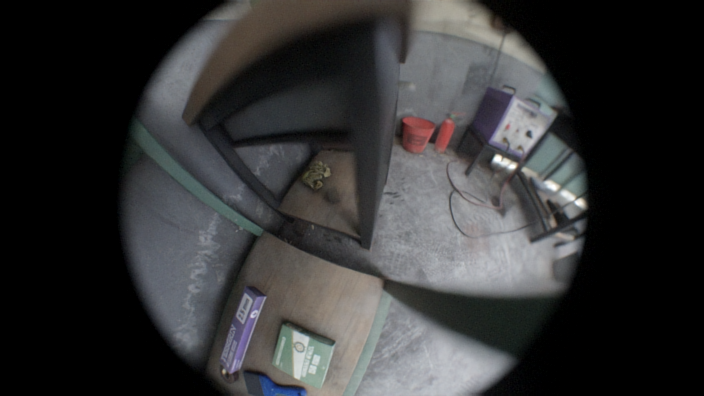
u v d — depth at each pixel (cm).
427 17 23.9
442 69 49.8
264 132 21.4
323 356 17.6
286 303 29.5
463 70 42.9
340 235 60.9
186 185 16.5
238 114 18.1
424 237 55.0
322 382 12.3
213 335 18.6
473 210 58.5
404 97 79.6
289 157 62.8
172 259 14.0
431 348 24.5
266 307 28.1
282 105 15.4
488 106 43.6
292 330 22.1
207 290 23.7
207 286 24.2
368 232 34.2
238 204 39.6
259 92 9.5
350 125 10.8
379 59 5.5
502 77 29.7
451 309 5.3
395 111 41.2
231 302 27.2
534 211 44.8
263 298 28.9
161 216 12.2
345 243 58.2
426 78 60.4
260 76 7.8
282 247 41.4
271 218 59.1
